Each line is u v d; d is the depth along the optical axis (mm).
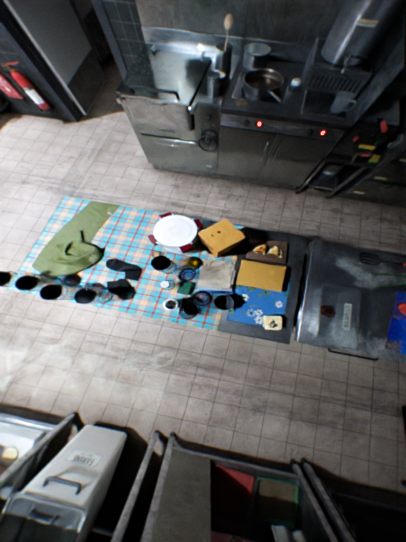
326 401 1540
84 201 1055
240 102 1285
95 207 1042
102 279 928
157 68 1349
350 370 1606
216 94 1279
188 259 960
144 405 1526
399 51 986
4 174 2169
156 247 978
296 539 890
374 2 917
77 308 1742
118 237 993
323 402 1538
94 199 2079
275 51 1367
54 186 2125
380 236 1967
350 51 1100
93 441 1271
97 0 1286
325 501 1132
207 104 1290
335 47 1112
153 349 1647
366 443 1461
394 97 1283
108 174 2176
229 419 1501
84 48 2193
